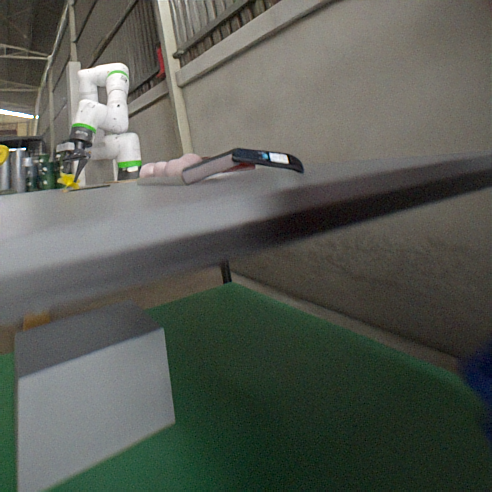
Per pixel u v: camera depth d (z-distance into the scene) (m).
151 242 0.294
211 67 2.625
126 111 1.234
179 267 0.306
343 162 1.002
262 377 0.895
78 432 0.687
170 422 0.764
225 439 0.707
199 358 1.014
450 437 0.655
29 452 0.644
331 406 0.767
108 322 0.897
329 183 0.418
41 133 16.781
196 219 0.320
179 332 1.187
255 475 0.619
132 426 0.731
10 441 0.765
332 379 0.857
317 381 0.856
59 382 0.704
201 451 0.684
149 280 0.290
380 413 0.732
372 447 0.651
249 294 1.456
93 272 0.281
